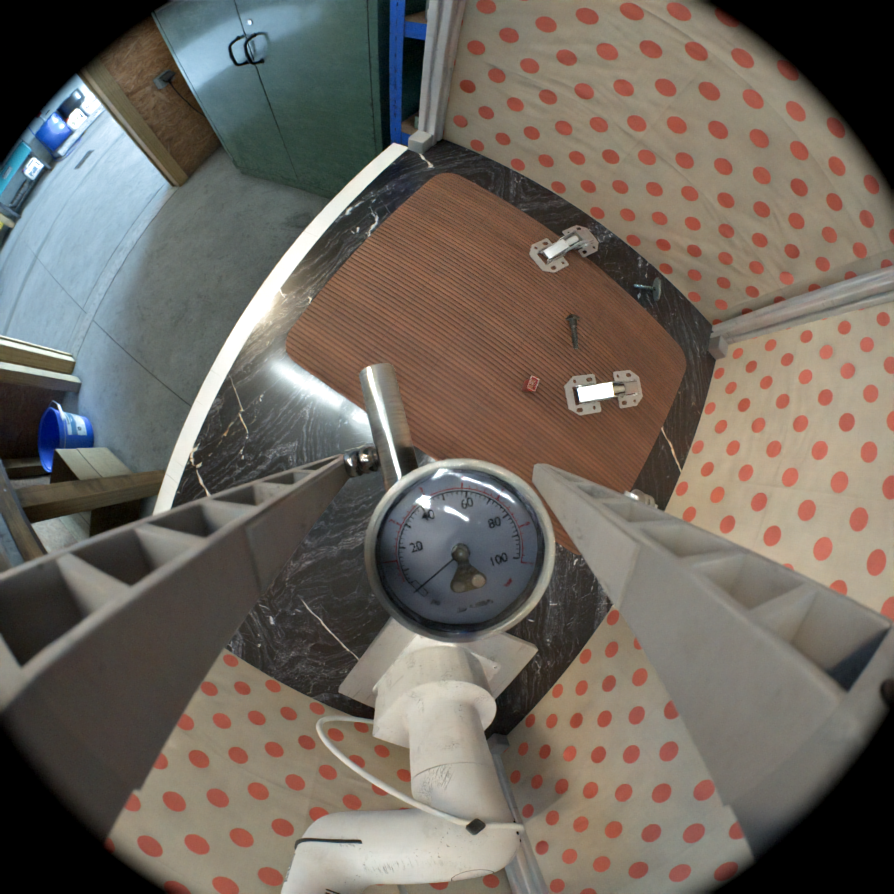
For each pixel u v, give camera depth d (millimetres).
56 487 440
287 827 137
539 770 284
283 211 1022
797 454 212
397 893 89
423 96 263
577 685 355
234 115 563
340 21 213
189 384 1006
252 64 309
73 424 803
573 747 276
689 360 406
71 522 684
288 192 1019
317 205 1036
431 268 362
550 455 380
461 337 367
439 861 90
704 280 346
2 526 184
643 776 167
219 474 347
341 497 362
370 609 368
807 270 176
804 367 222
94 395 941
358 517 365
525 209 377
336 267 355
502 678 371
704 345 410
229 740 211
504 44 156
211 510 53
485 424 372
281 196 1017
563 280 379
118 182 862
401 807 228
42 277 802
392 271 358
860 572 86
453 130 337
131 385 971
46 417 705
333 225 353
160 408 993
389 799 236
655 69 104
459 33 153
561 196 380
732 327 358
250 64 324
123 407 968
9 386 490
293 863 69
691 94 107
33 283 782
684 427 406
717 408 378
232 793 144
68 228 812
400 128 559
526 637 388
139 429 982
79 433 839
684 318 405
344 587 364
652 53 86
